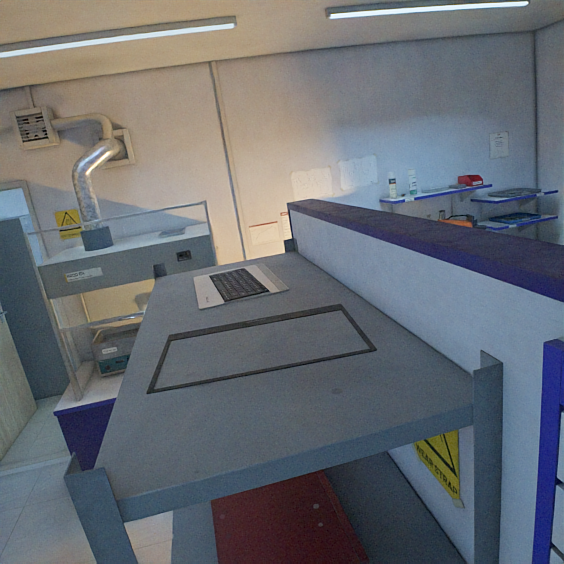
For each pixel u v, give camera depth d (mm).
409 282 609
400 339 614
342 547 628
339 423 445
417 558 614
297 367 580
